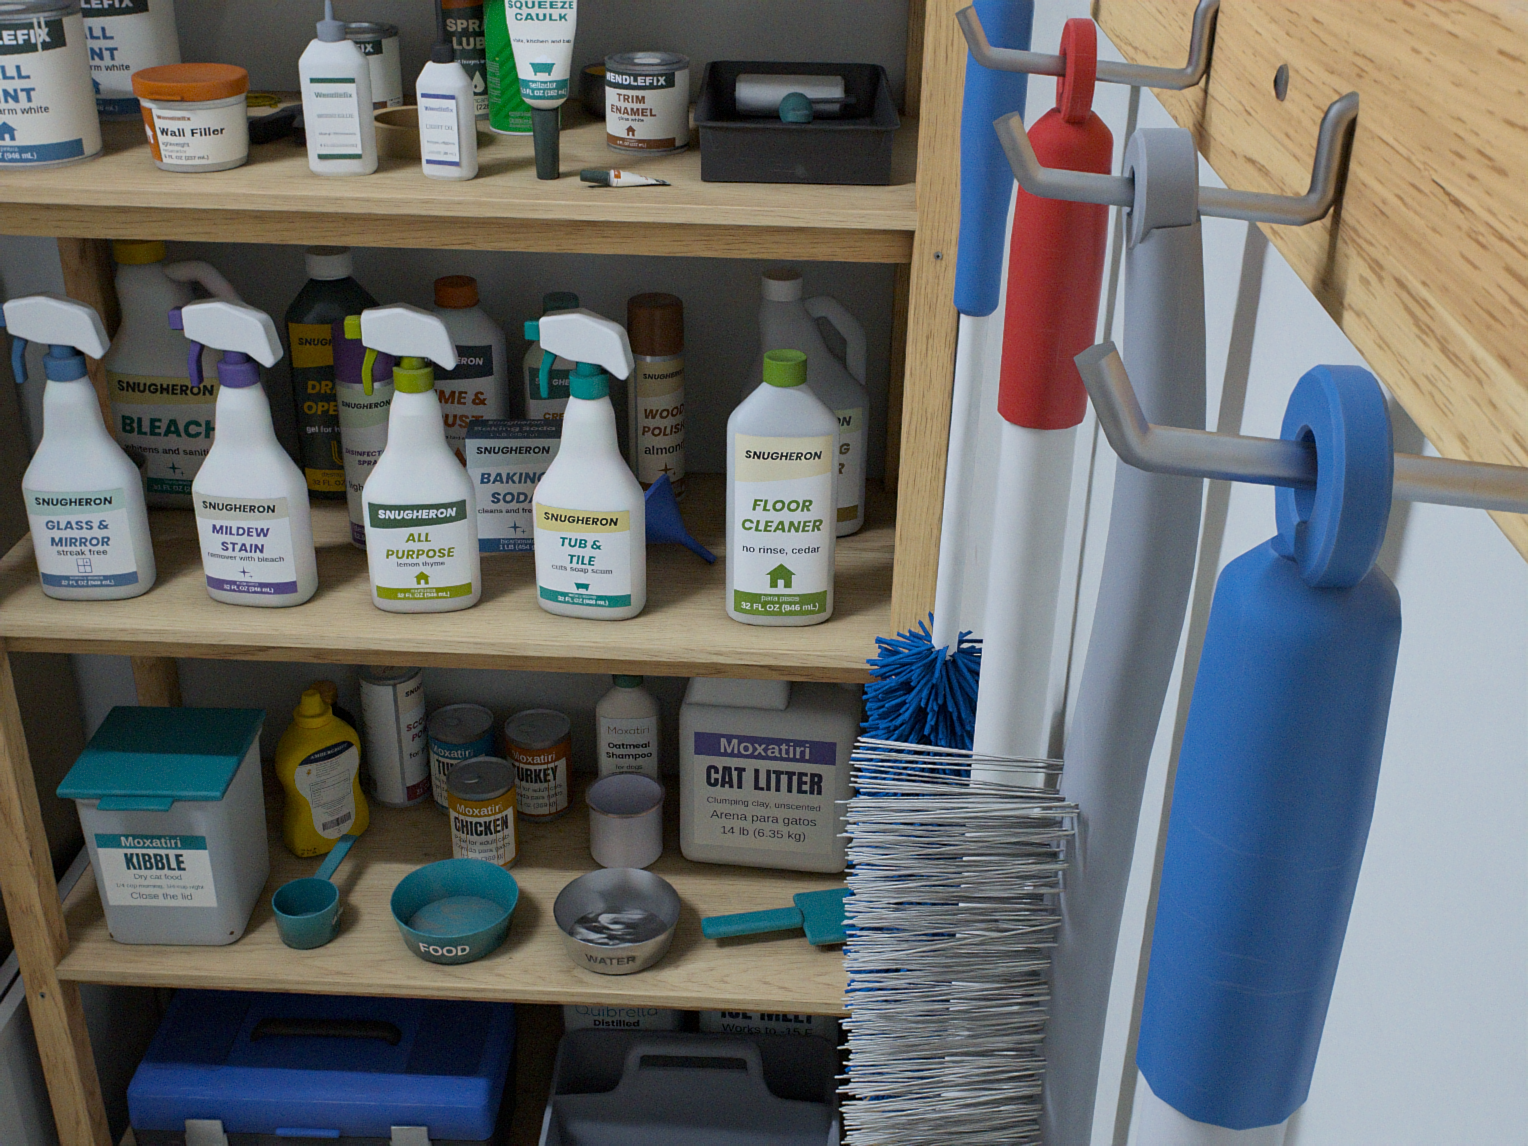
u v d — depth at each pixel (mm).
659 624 1549
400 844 1908
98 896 1815
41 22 1348
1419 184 285
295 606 1566
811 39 1653
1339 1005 371
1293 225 331
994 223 680
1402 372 290
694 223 1336
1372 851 353
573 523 1508
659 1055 2021
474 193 1348
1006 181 672
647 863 1875
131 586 1566
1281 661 211
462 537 1531
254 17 1666
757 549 1511
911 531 1448
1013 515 502
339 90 1356
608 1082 2038
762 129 1372
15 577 1607
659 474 1763
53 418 1495
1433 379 275
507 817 1839
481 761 1871
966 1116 422
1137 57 558
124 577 1559
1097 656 373
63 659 1978
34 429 1878
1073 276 464
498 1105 1880
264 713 1776
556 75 1349
